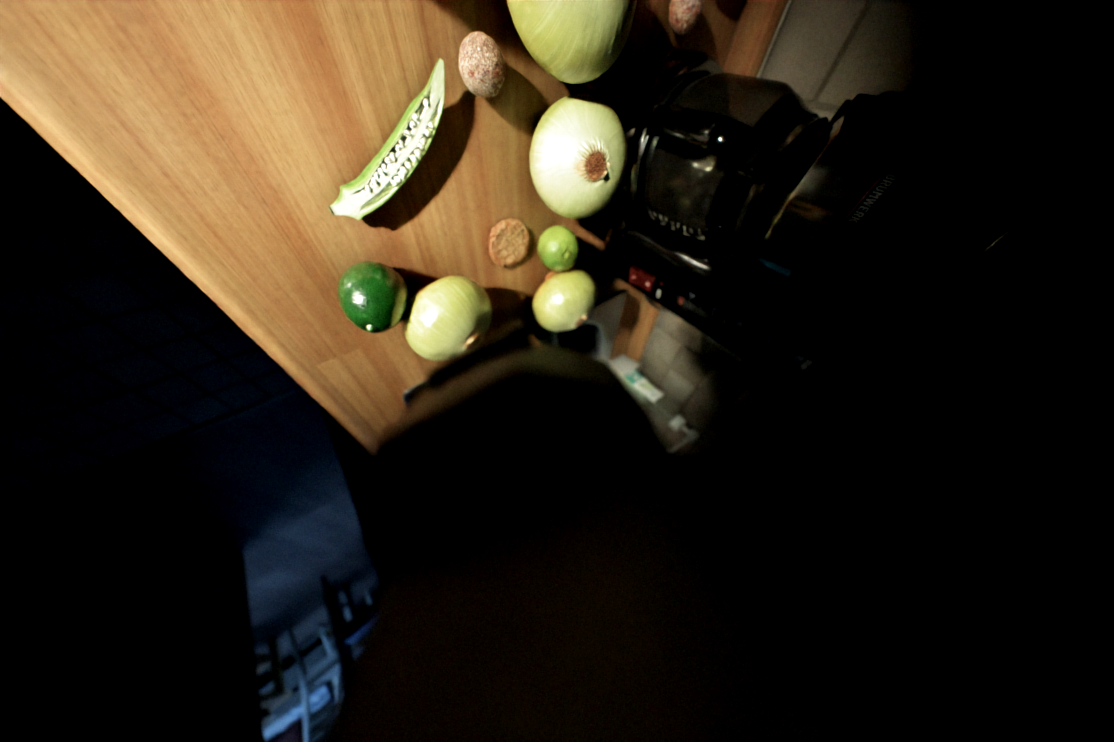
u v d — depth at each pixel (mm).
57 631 795
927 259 189
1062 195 153
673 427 661
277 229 208
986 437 341
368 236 245
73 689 769
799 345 285
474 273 330
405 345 334
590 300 374
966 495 378
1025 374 300
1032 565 294
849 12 286
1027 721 218
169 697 937
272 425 1178
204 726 981
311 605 2313
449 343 274
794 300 270
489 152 261
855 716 309
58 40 127
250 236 202
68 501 923
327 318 265
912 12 261
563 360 54
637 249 383
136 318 765
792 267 254
